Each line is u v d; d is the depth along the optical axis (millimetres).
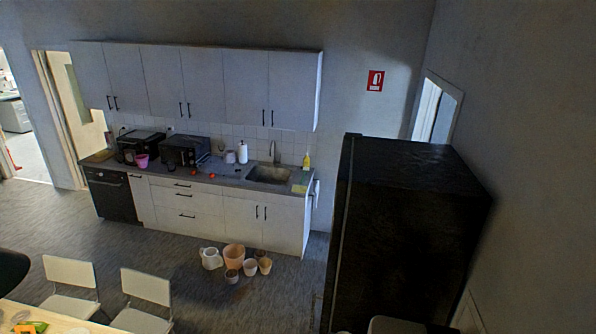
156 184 3284
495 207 1140
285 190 2915
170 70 2935
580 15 820
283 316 2647
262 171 3431
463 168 1338
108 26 3242
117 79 3117
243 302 2768
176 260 3228
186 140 3340
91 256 3245
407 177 1241
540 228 874
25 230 3607
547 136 893
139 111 3224
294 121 2864
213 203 3212
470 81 1537
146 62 2958
